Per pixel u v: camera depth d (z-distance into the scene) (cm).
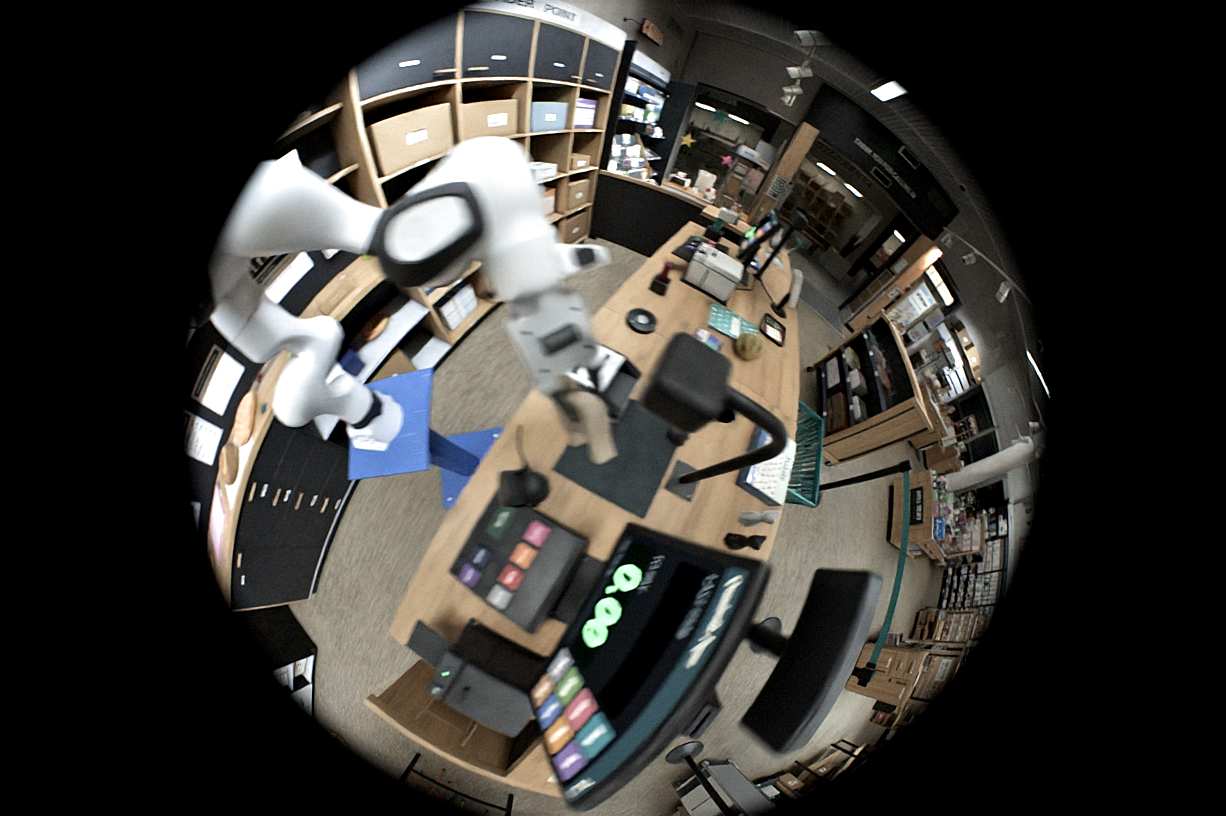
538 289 22.0
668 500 51.9
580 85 62.4
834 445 150.8
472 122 49.7
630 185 156.6
